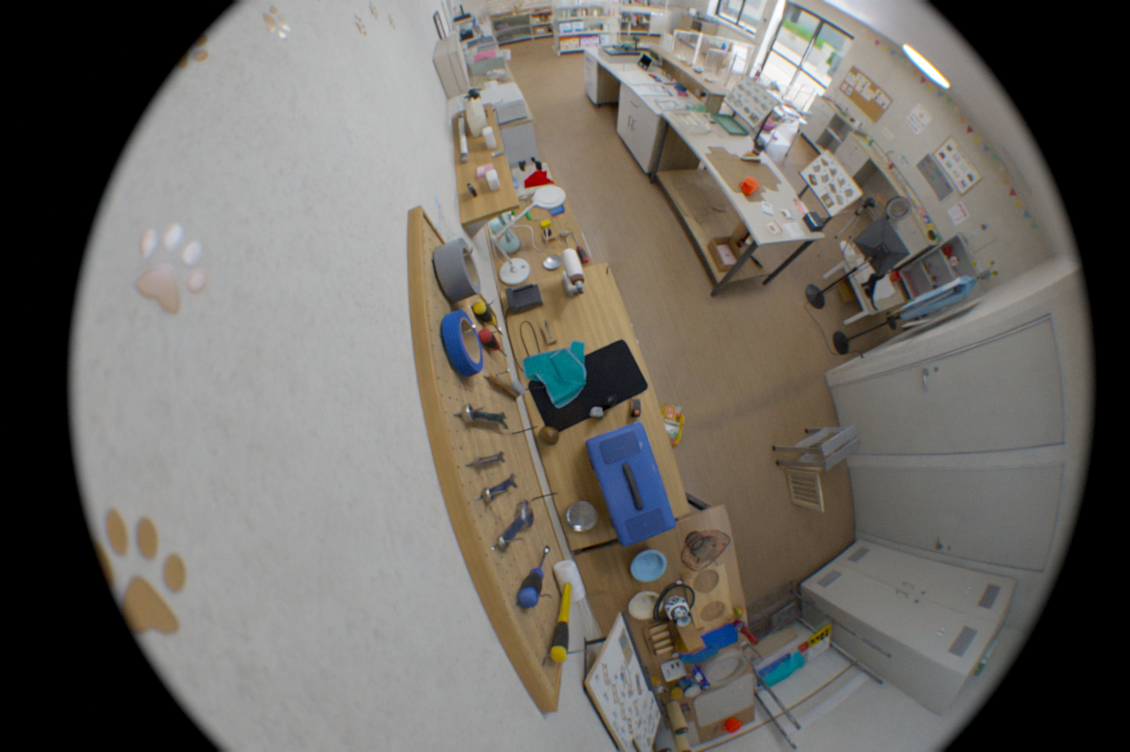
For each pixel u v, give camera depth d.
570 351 1.184
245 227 0.094
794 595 1.611
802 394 1.990
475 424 0.472
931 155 0.983
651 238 2.235
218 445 0.072
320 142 0.162
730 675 0.908
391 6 0.204
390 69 0.297
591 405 1.143
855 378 1.668
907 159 1.377
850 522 1.770
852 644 0.899
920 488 1.057
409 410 0.313
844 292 2.083
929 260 1.755
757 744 0.616
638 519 0.897
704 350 2.059
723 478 1.894
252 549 0.073
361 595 0.139
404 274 0.372
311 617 0.088
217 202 0.061
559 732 0.261
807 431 1.902
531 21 2.973
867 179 2.163
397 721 0.086
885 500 1.409
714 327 2.091
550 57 3.058
